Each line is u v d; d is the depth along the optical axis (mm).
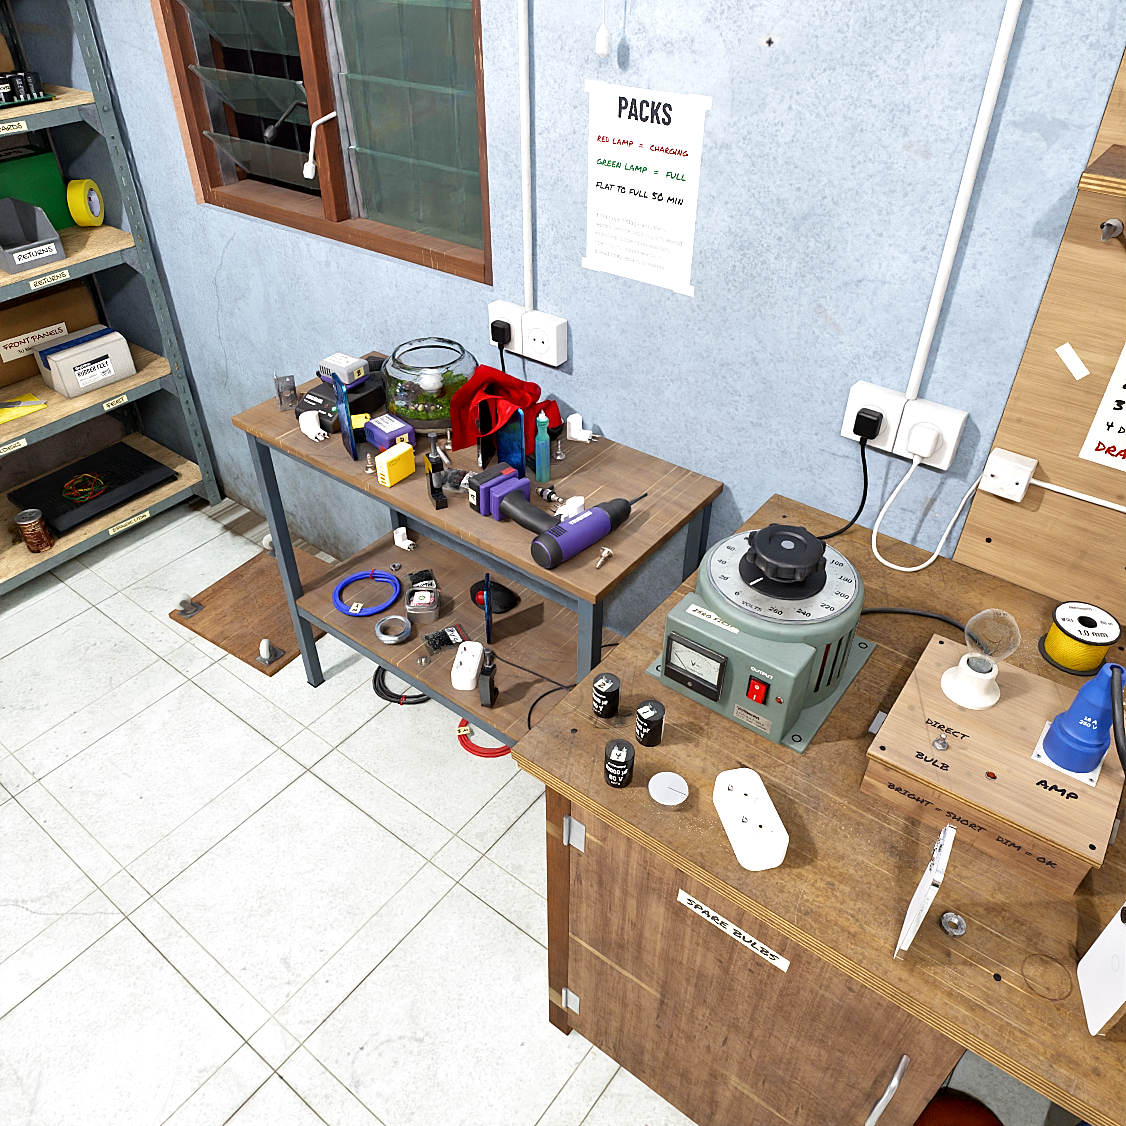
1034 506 1309
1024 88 1070
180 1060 1612
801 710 1177
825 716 1168
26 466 2939
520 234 1685
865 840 1025
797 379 1473
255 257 2262
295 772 2142
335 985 1728
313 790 2100
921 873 990
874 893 971
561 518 1481
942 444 1332
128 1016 1675
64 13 2250
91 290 2875
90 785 2108
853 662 1248
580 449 1760
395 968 1756
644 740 1130
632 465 1712
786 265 1384
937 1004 873
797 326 1424
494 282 1789
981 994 880
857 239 1294
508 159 1613
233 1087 1577
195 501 3066
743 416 1577
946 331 1280
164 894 1882
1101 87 1021
